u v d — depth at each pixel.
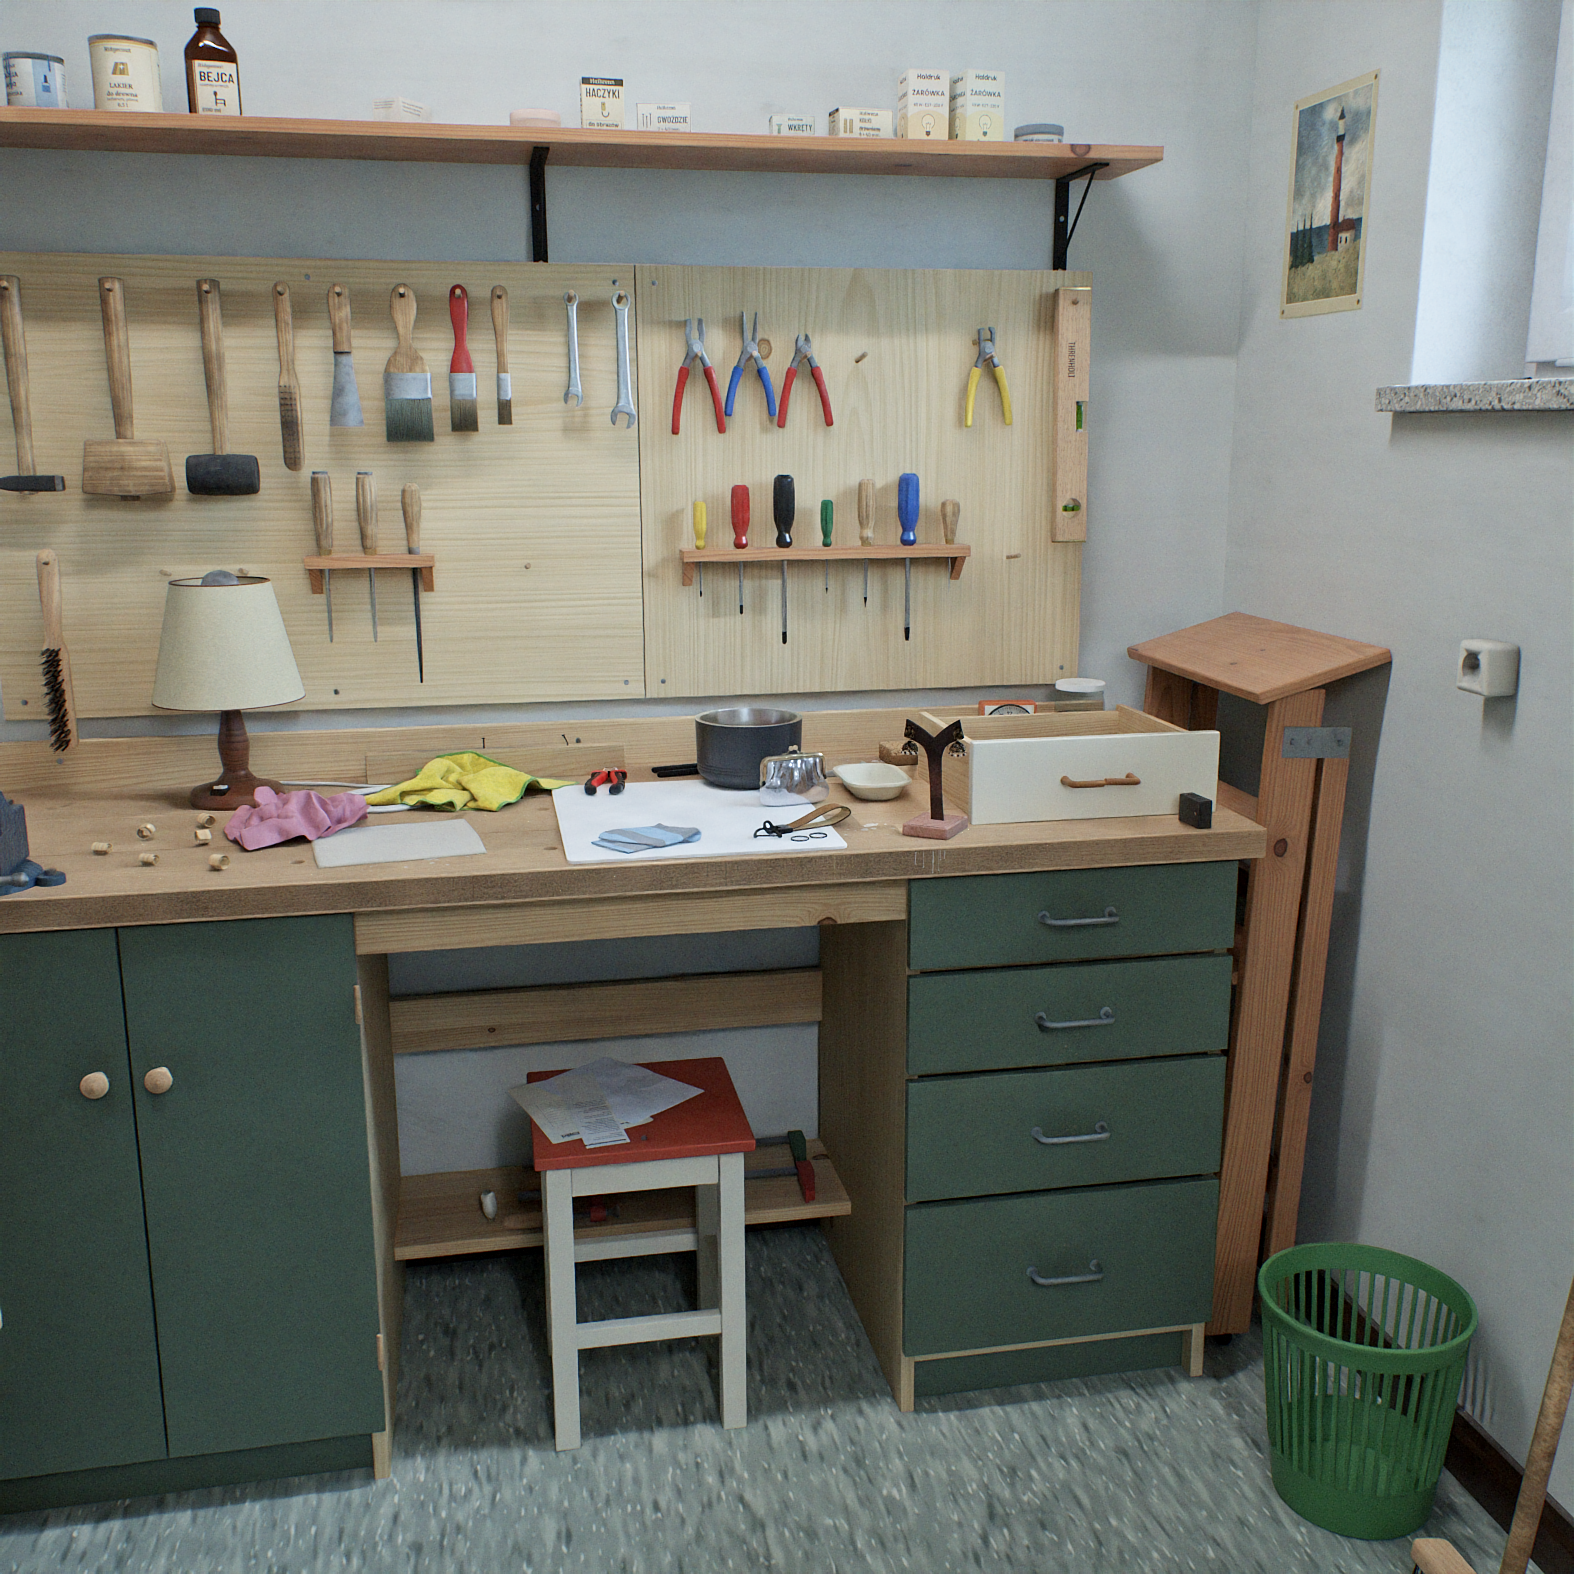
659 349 2.459
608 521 2.501
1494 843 2.049
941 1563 2.013
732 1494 2.142
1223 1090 2.280
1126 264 2.597
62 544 2.354
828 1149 2.738
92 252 2.299
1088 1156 2.260
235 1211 2.033
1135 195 2.576
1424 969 2.216
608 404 2.462
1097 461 2.661
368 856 2.047
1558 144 2.097
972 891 2.136
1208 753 2.248
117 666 2.406
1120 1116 2.256
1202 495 2.710
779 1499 2.132
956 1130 2.210
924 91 2.349
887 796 2.337
